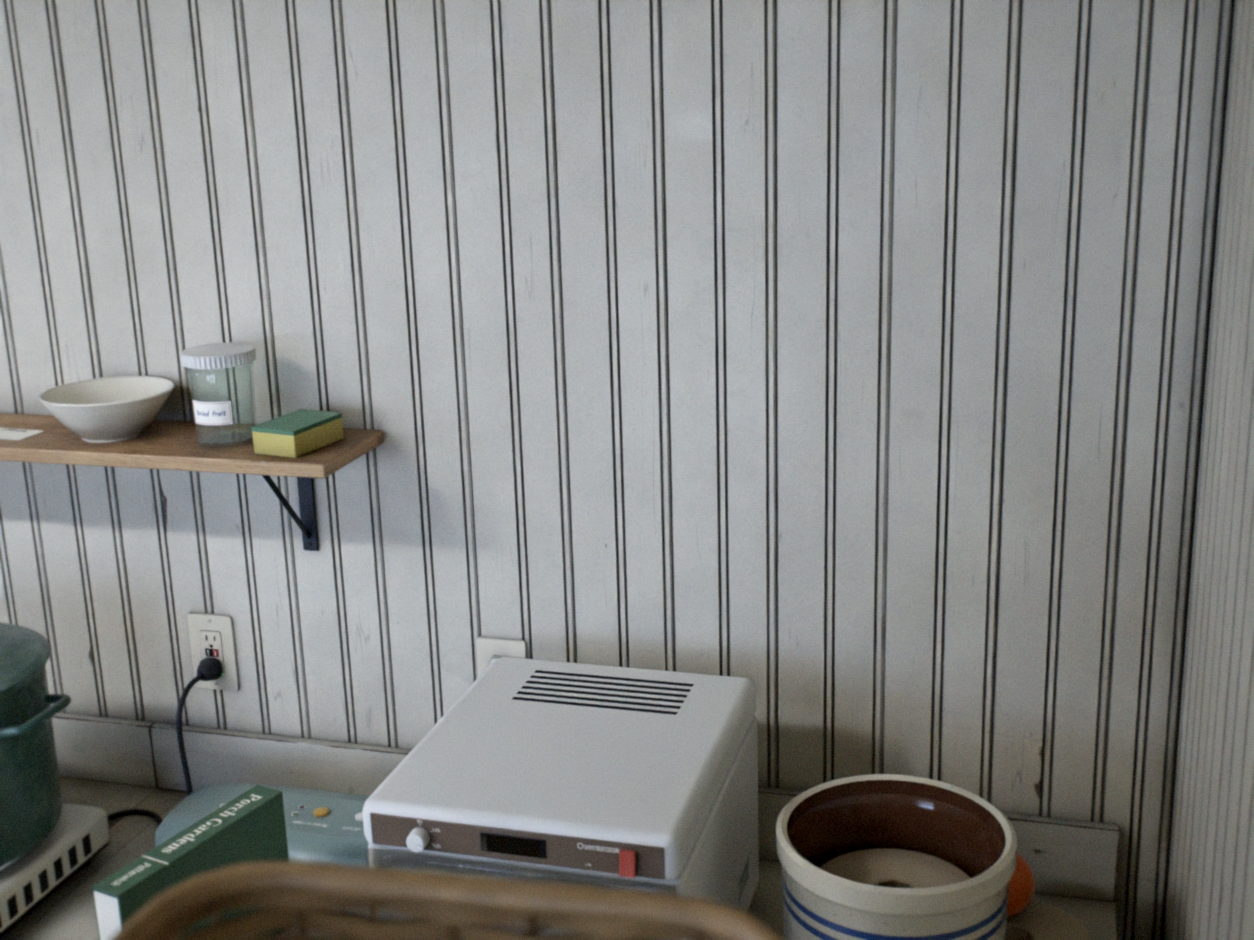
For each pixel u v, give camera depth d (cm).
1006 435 178.3
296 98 191.2
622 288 186.2
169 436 199.7
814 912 153.9
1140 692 182.6
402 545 204.3
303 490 205.5
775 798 197.3
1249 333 132.2
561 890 55.3
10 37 200.0
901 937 149.6
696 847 156.0
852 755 194.7
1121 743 184.6
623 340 188.0
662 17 176.0
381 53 186.5
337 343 198.8
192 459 189.3
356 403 200.4
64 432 203.5
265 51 190.5
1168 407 172.9
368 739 214.3
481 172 187.1
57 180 203.6
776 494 188.5
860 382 181.3
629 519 194.3
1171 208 167.0
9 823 186.5
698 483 190.4
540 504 197.1
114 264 204.7
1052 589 182.0
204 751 220.4
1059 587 181.8
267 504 208.3
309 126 191.7
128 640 221.3
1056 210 170.0
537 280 188.9
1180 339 170.1
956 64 168.8
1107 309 171.4
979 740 189.5
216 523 211.4
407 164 189.4
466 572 202.8
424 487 201.1
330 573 208.6
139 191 200.7
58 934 188.4
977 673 187.2
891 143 173.0
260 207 196.7
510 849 152.2
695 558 193.2
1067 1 163.9
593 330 188.7
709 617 194.9
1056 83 166.5
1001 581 183.2
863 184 175.0
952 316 176.7
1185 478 174.4
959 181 172.0
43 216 205.6
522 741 168.6
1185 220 166.6
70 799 222.2
